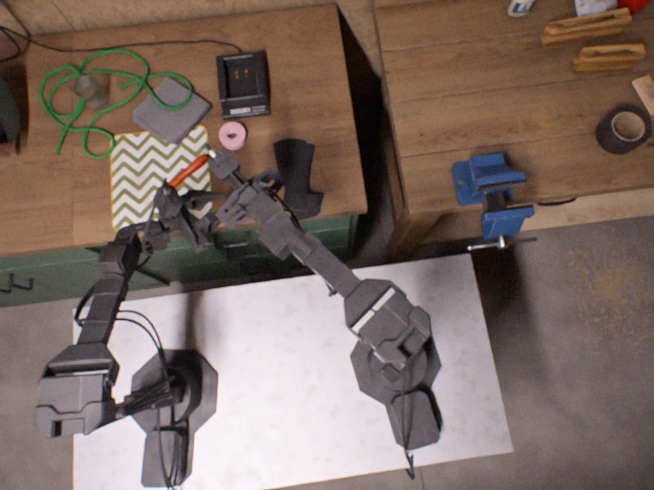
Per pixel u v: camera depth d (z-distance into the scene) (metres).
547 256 2.104
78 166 1.234
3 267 1.375
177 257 1.519
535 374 1.985
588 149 1.252
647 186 1.250
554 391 1.969
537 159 1.246
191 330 1.130
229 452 1.066
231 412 1.086
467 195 1.209
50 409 0.662
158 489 1.049
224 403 1.091
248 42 1.318
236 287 1.154
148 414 1.008
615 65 1.279
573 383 1.976
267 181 0.929
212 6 1.306
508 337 2.021
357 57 1.608
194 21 1.335
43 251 1.204
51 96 1.275
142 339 1.126
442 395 1.092
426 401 1.038
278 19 1.335
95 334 0.737
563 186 1.228
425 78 1.305
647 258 2.099
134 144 1.244
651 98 1.268
